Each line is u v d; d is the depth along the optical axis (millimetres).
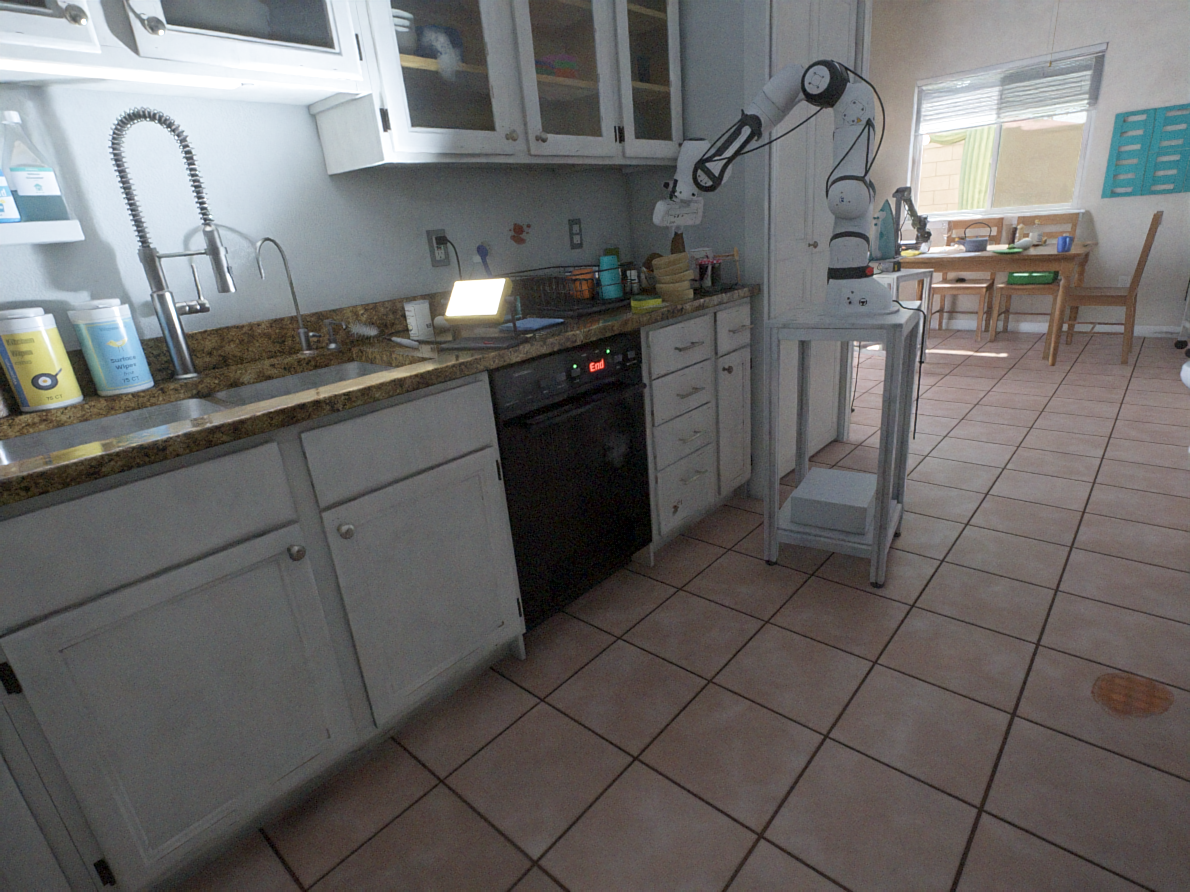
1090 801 1270
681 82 2367
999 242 5232
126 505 1013
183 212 1510
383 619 1419
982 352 4827
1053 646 1702
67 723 1003
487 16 1675
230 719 1201
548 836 1295
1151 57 4402
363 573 1357
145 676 1081
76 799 1045
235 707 1204
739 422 2510
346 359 1738
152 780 1117
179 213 1504
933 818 1262
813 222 2676
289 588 1240
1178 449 2841
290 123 1653
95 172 1379
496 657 1827
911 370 2099
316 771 1369
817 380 3001
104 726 1048
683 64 2340
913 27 5247
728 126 2299
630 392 1869
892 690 1598
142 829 1117
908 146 5533
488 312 1515
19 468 921
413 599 1471
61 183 1341
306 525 1260
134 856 1108
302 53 1354
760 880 1174
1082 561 2069
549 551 1808
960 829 1236
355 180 1804
